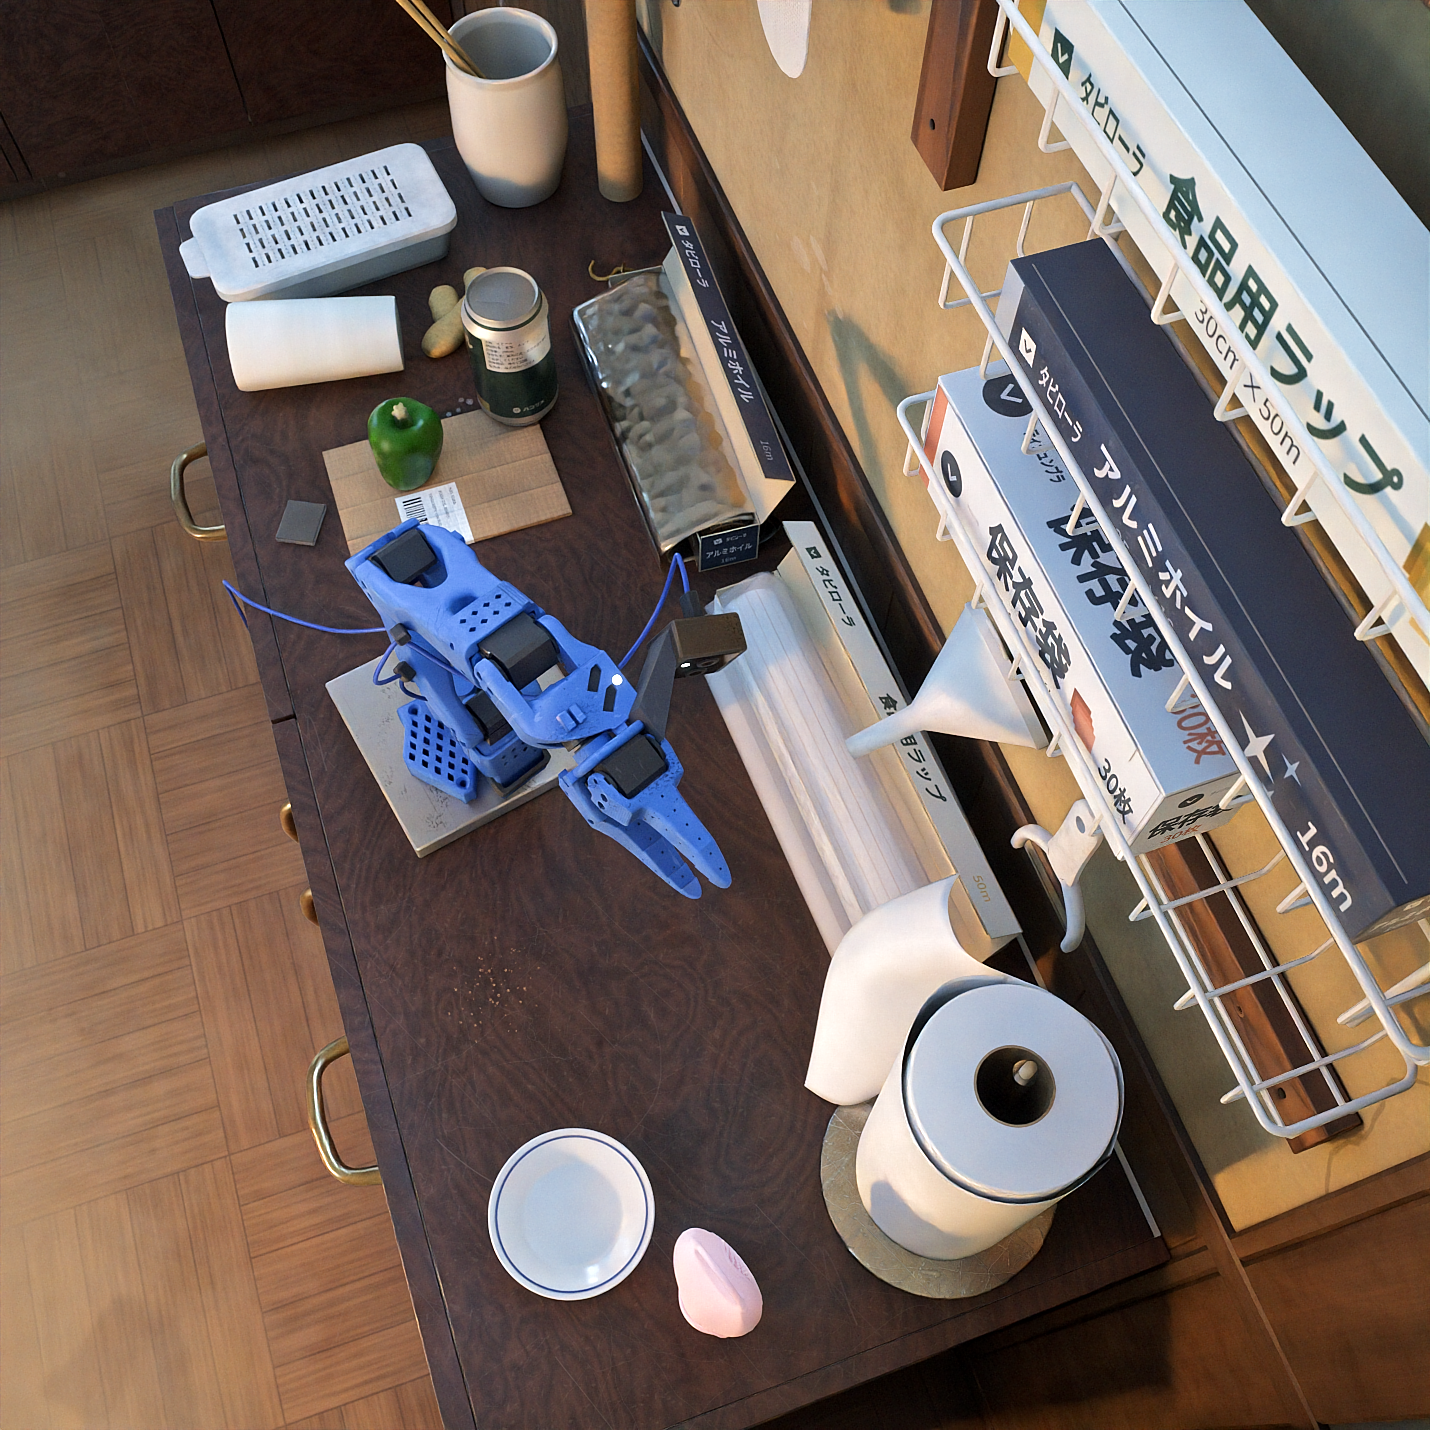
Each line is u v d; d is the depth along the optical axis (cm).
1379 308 38.3
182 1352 164.7
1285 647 47.6
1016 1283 90.5
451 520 116.3
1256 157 40.9
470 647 79.2
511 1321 89.2
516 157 126.2
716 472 112.8
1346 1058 63.7
